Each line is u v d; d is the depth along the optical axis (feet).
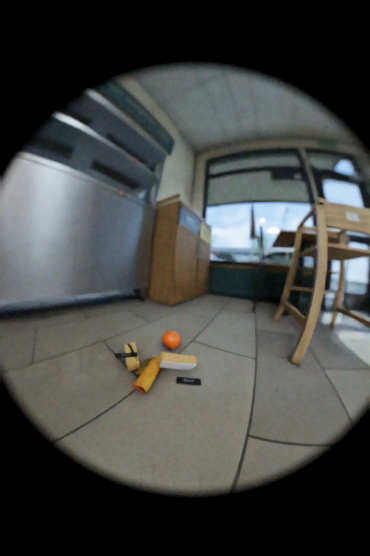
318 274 1.015
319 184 2.747
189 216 3.510
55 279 1.305
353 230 0.743
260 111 1.979
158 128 2.679
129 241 2.688
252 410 0.571
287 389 0.686
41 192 0.764
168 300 3.286
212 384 0.890
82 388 0.534
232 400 0.695
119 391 0.658
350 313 1.149
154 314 2.570
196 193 5.847
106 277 2.265
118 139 1.872
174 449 0.299
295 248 1.998
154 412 0.553
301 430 0.269
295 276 3.822
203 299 4.413
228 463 0.203
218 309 3.321
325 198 2.746
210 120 3.062
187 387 0.845
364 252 0.683
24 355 0.423
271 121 2.302
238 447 0.298
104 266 2.195
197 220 4.013
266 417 0.476
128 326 1.843
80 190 1.364
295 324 2.170
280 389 0.711
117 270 2.502
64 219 1.279
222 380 0.938
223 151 4.799
